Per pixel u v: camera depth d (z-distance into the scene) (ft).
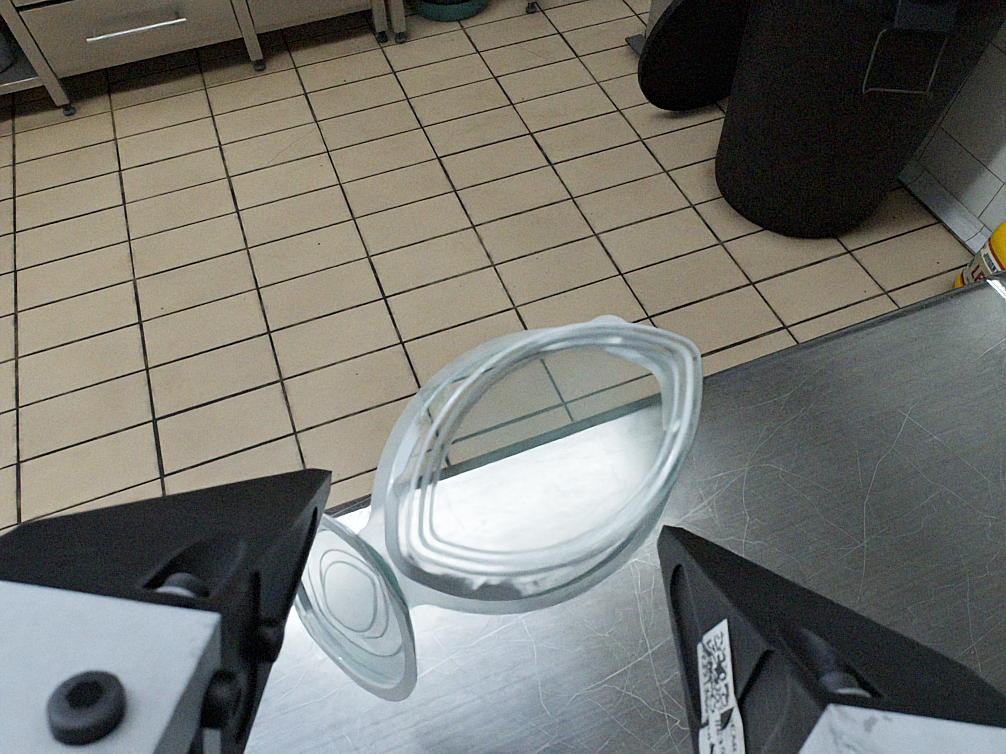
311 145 5.935
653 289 5.029
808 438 1.229
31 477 4.299
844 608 0.375
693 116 6.068
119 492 4.237
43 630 0.226
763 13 4.308
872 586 1.088
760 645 0.316
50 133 6.079
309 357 4.753
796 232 5.220
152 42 5.967
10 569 0.258
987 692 0.303
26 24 5.521
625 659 1.036
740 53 4.787
